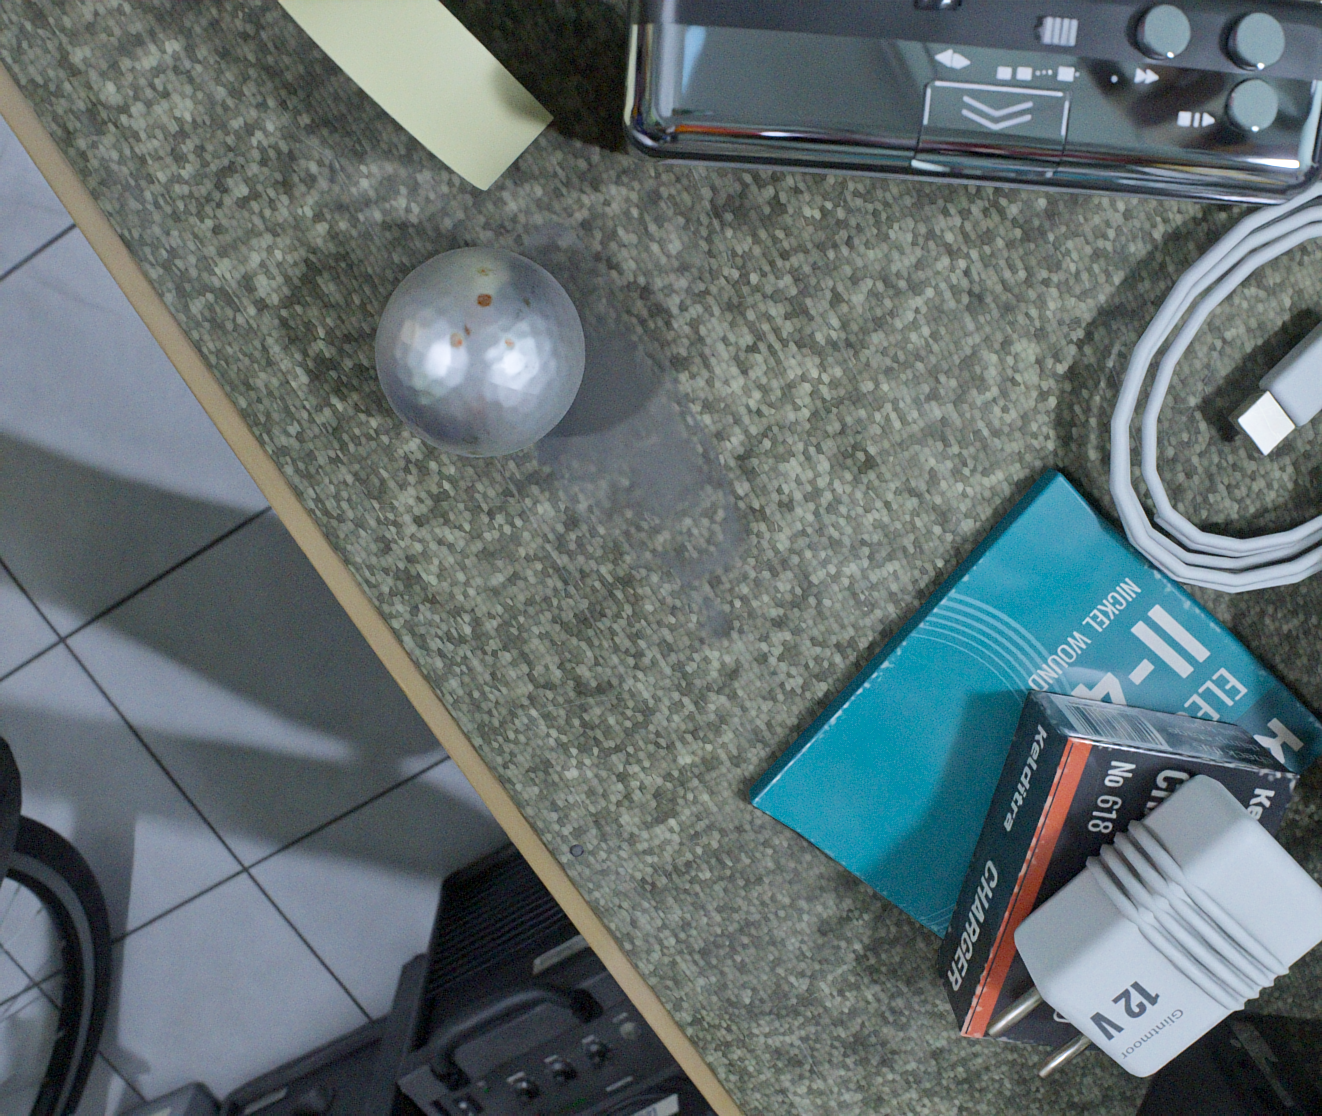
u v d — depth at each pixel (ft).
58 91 0.796
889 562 0.926
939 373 0.878
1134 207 0.842
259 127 0.809
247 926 4.088
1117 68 0.556
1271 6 0.550
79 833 3.954
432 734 3.861
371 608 0.942
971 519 0.916
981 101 0.559
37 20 0.781
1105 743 0.853
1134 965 0.803
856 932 1.038
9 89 0.806
